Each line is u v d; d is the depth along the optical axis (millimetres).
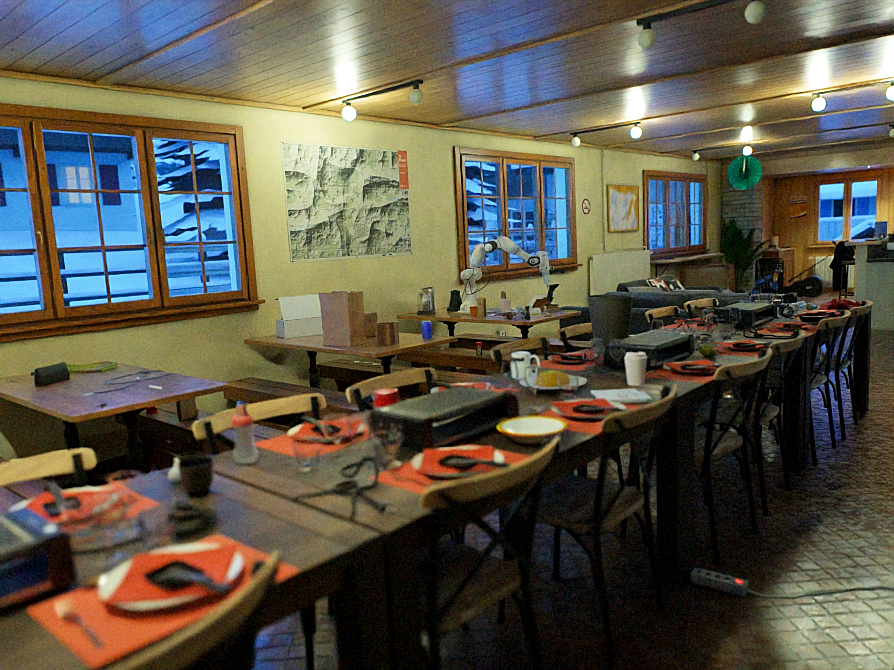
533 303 6027
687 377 3007
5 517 1456
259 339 5228
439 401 2298
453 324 6480
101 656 1133
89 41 3595
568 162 8471
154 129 4728
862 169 12849
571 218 8575
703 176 11552
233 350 5276
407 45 3973
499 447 2148
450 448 2086
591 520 2321
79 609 1289
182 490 1908
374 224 6248
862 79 5628
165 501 1830
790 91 5983
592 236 9032
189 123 4890
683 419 2725
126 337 4677
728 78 5321
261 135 5353
